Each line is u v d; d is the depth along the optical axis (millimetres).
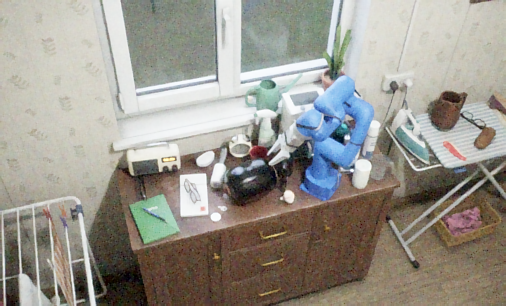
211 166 2523
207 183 2454
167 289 2529
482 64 2815
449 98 2700
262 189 2308
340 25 2511
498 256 3282
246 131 2611
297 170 2524
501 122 2787
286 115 2417
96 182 2533
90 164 2444
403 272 3186
